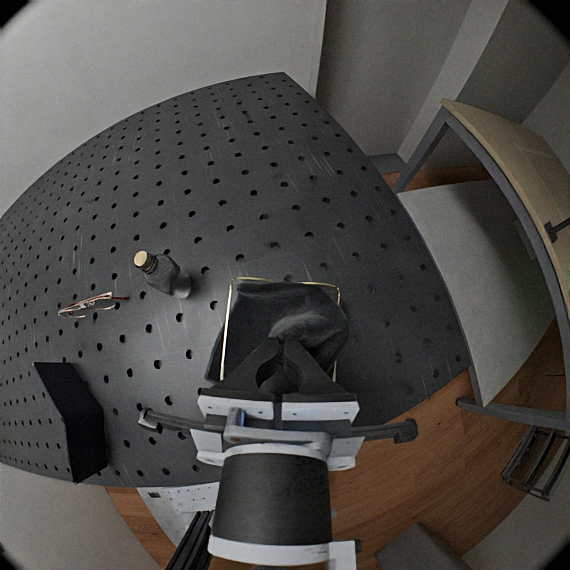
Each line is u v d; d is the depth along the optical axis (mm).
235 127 364
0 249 308
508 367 715
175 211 310
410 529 652
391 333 265
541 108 471
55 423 214
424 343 271
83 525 394
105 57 230
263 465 74
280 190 319
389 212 312
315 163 336
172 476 212
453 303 818
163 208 313
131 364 251
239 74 468
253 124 366
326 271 286
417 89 757
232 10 249
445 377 247
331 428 106
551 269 318
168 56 326
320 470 78
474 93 584
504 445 778
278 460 76
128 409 235
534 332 756
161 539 653
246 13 268
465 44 349
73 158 374
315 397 111
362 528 713
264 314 267
